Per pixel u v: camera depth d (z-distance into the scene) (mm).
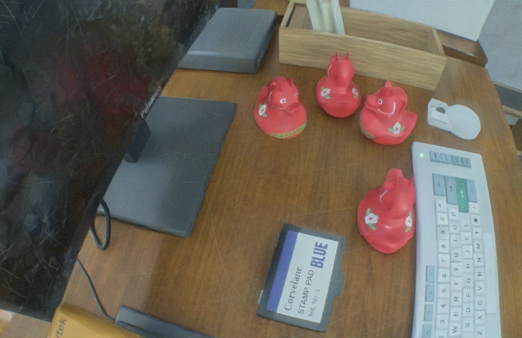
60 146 211
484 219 346
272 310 309
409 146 438
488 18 880
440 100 491
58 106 200
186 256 363
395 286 328
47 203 203
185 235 361
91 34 217
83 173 247
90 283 339
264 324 316
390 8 621
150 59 323
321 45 498
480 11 533
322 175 417
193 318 321
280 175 420
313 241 350
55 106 197
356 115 475
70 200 232
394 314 310
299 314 305
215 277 348
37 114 179
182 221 368
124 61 276
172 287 342
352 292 330
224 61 518
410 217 338
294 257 340
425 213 360
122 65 275
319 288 319
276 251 346
